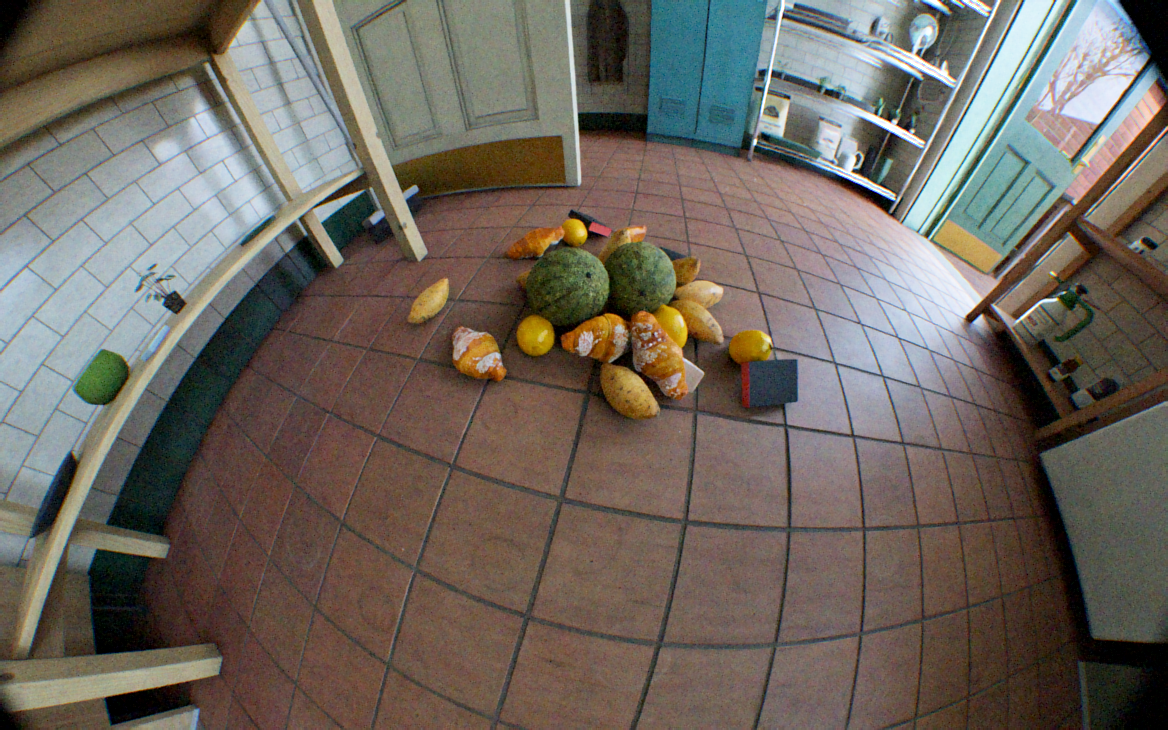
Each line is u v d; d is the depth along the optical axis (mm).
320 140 545
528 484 342
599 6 803
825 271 567
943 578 149
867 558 216
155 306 233
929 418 304
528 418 394
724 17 578
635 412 343
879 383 367
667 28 716
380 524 310
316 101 450
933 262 679
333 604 234
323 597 237
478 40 441
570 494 333
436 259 660
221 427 410
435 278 607
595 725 163
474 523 315
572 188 861
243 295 488
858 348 418
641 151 1191
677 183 880
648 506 316
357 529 304
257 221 462
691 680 186
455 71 526
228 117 237
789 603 216
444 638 228
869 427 325
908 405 330
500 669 209
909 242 774
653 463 346
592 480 341
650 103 1119
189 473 327
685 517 305
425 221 830
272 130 374
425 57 472
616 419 385
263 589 222
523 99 611
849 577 211
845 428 333
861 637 157
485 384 433
